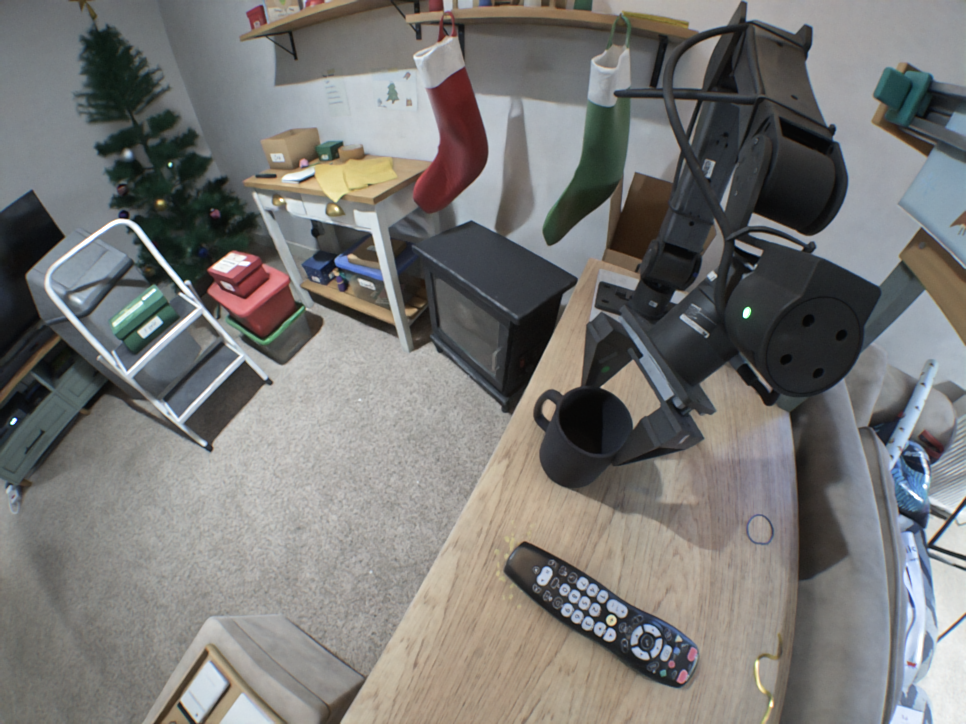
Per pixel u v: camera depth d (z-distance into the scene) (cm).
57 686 38.3
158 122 89.9
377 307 139.2
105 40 55.8
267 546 89.8
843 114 41.6
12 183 62.1
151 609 68.7
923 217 12.2
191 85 119.9
